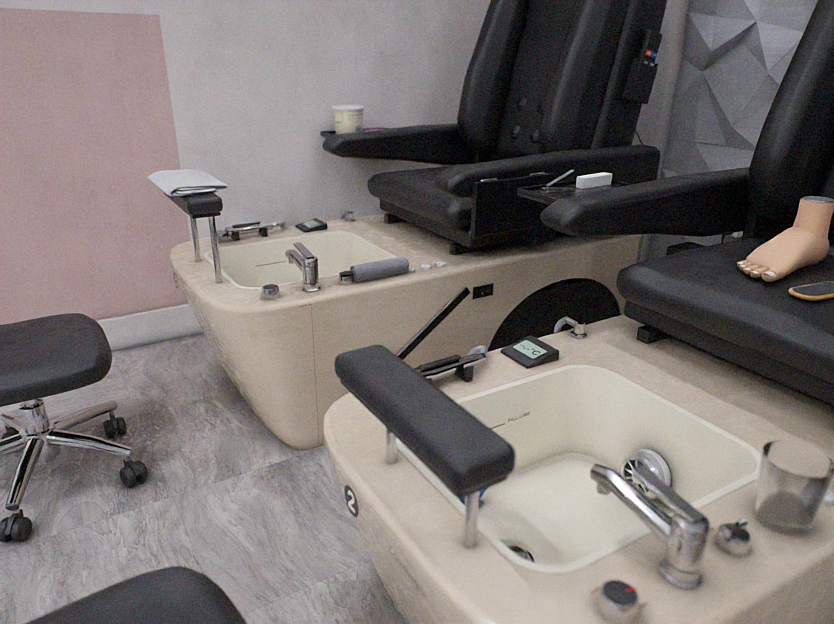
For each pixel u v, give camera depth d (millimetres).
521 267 1909
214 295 1600
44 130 1958
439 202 1863
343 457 988
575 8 1877
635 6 1900
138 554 1384
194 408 1919
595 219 1329
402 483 930
